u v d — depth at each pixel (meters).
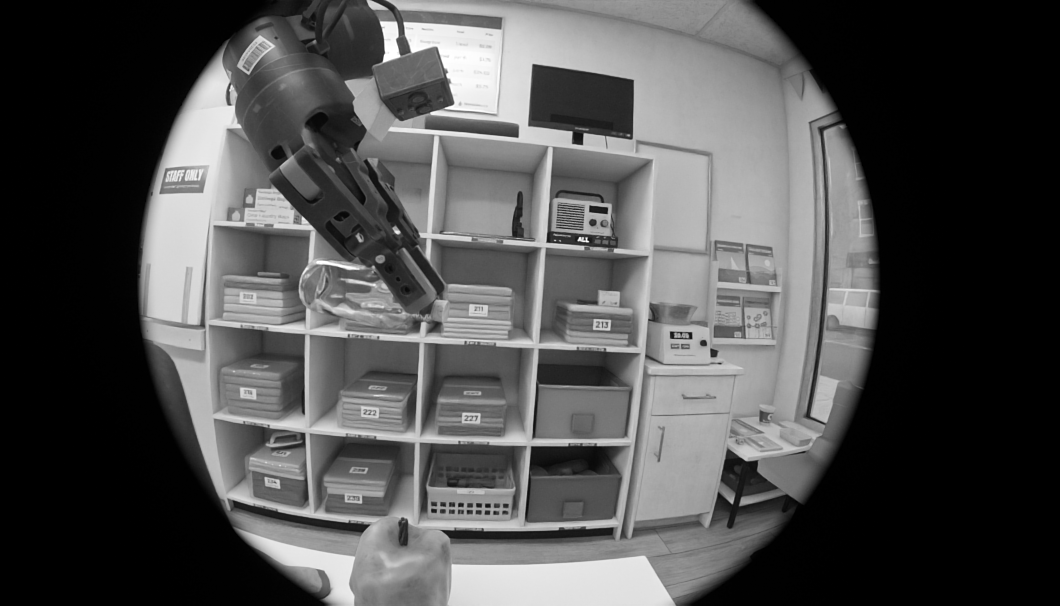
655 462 1.386
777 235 1.846
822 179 1.628
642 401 1.429
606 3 1.613
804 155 1.723
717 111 1.794
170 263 1.160
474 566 0.292
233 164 1.271
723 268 1.734
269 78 0.162
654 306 1.550
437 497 1.339
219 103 1.540
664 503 1.397
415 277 0.197
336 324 1.415
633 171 1.525
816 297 1.655
